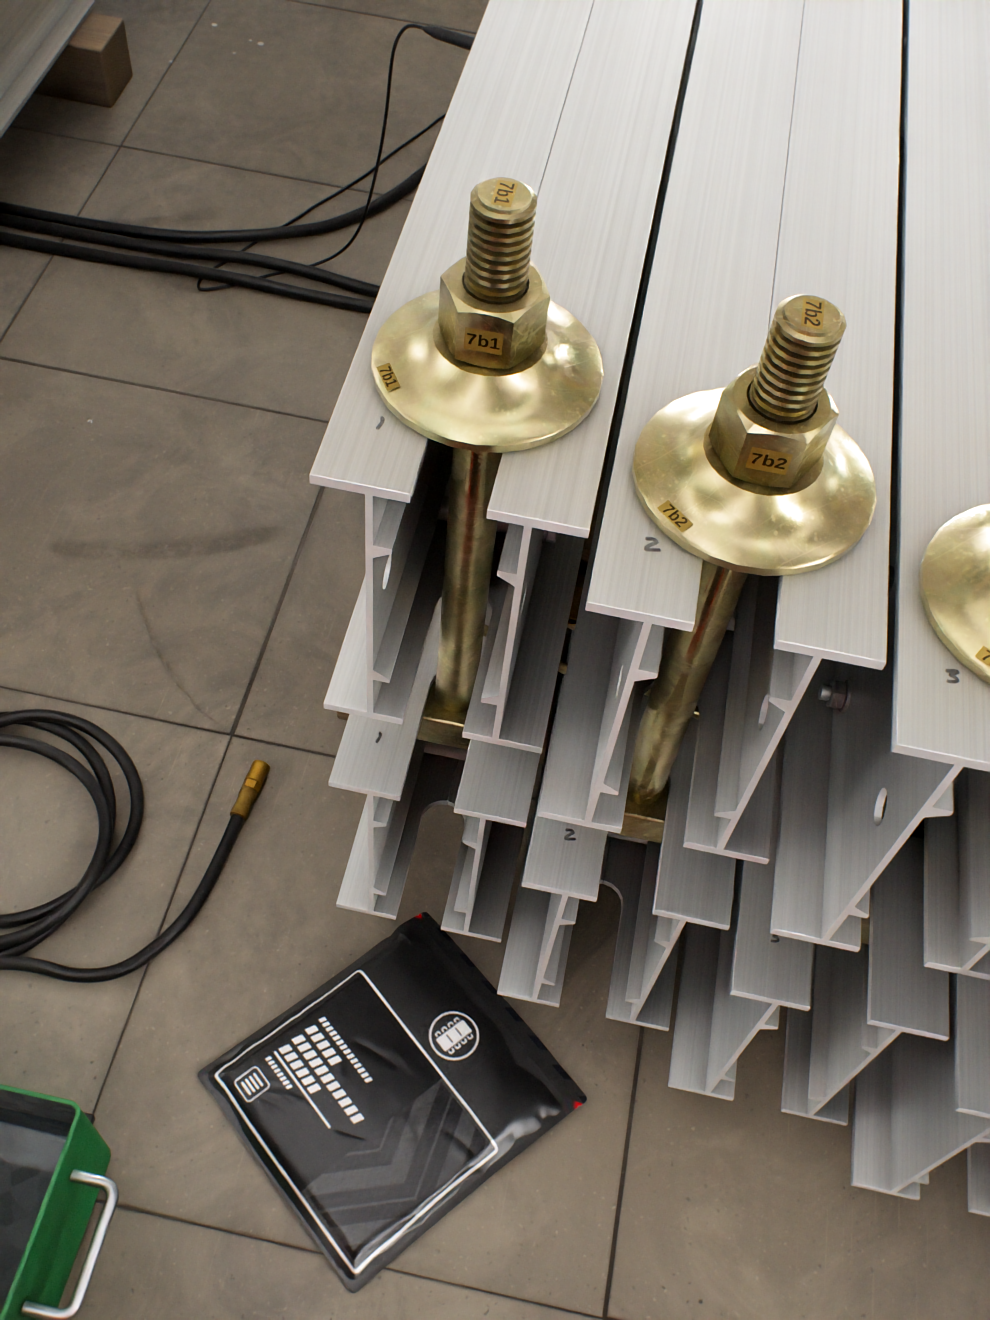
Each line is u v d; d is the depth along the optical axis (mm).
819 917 850
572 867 987
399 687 929
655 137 923
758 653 866
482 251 686
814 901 857
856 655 673
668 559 701
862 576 704
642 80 963
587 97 945
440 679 1041
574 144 911
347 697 921
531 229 682
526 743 910
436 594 979
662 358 792
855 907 796
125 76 2112
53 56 1973
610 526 712
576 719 924
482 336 719
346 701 919
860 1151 1119
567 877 982
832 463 728
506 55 968
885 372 799
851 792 842
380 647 880
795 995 942
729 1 1036
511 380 737
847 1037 1059
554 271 831
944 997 949
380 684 923
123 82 2110
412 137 2094
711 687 949
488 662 947
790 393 659
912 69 998
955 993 955
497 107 930
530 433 735
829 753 923
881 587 701
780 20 1025
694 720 1071
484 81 947
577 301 816
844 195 900
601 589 686
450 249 836
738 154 918
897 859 1011
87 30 2034
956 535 713
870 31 1025
